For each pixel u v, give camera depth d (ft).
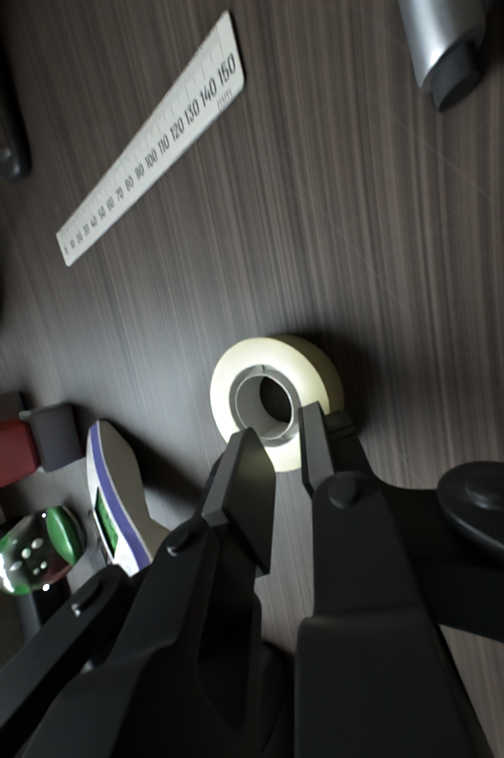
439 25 0.226
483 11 0.222
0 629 1.401
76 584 1.074
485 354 0.280
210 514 0.199
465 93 0.246
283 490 0.453
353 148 0.303
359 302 0.332
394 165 0.287
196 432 0.535
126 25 0.424
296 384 0.330
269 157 0.352
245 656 0.165
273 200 0.361
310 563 0.455
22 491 1.195
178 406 0.547
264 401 0.436
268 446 0.374
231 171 0.383
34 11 0.517
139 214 0.493
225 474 0.233
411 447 0.335
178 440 0.570
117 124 0.474
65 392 0.796
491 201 0.257
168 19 0.387
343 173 0.312
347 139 0.304
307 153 0.328
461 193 0.266
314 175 0.329
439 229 0.279
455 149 0.263
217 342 0.461
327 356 0.367
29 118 0.596
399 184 0.288
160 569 0.166
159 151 0.435
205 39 0.366
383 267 0.311
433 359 0.304
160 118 0.421
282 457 0.363
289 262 0.367
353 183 0.309
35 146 0.608
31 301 0.783
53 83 0.534
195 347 0.489
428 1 0.227
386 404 0.340
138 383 0.602
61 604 1.130
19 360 0.919
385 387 0.336
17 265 0.777
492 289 0.268
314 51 0.306
